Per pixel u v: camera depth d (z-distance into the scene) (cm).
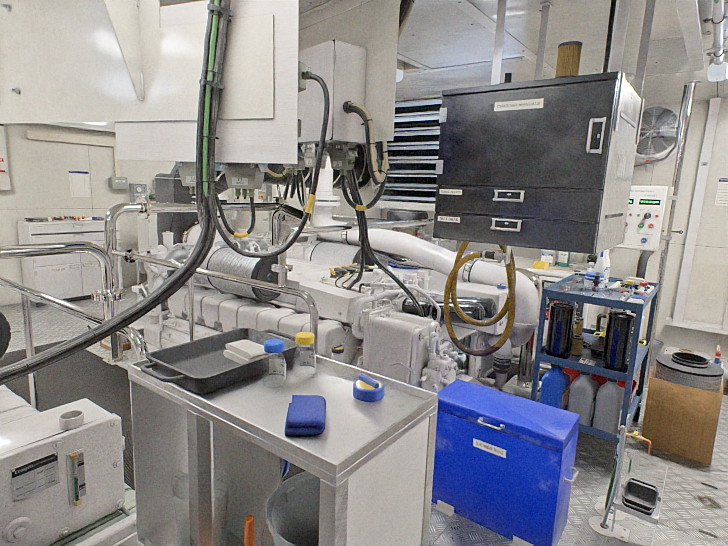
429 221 370.8
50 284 522.6
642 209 343.3
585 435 286.4
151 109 152.9
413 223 351.3
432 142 459.7
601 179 147.5
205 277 342.3
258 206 467.3
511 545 194.7
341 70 185.2
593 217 150.2
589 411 257.5
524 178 161.5
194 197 413.9
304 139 201.8
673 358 274.9
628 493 205.3
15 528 114.7
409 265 405.2
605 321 444.0
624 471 251.0
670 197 339.3
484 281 340.5
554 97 152.7
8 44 175.1
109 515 137.0
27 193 525.5
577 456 263.2
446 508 214.5
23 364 121.1
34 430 123.9
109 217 355.4
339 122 188.6
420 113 460.0
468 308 282.8
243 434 78.5
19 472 114.4
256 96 136.4
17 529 114.7
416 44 258.5
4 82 179.2
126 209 363.9
